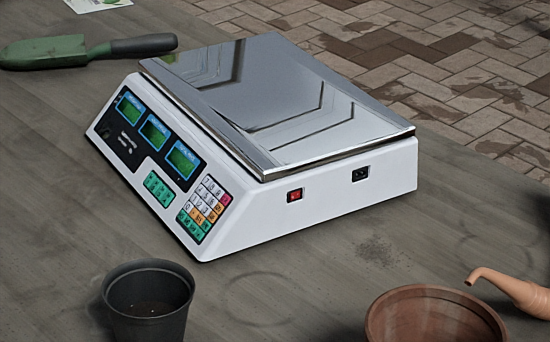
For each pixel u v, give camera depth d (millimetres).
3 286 1037
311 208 1129
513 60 3485
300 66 1304
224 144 1128
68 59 1469
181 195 1134
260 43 1363
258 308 1024
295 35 3591
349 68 3367
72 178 1228
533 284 989
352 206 1168
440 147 1338
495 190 1248
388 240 1142
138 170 1203
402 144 1170
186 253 1102
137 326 893
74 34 1610
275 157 1094
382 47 3532
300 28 3649
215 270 1077
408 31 3672
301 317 1015
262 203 1080
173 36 1519
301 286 1059
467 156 1320
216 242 1071
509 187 1256
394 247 1130
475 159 1314
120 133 1257
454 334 891
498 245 1143
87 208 1171
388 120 1181
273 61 1314
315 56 3439
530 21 3812
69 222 1144
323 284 1064
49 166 1250
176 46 1526
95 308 1012
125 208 1175
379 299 862
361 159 1138
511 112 3133
